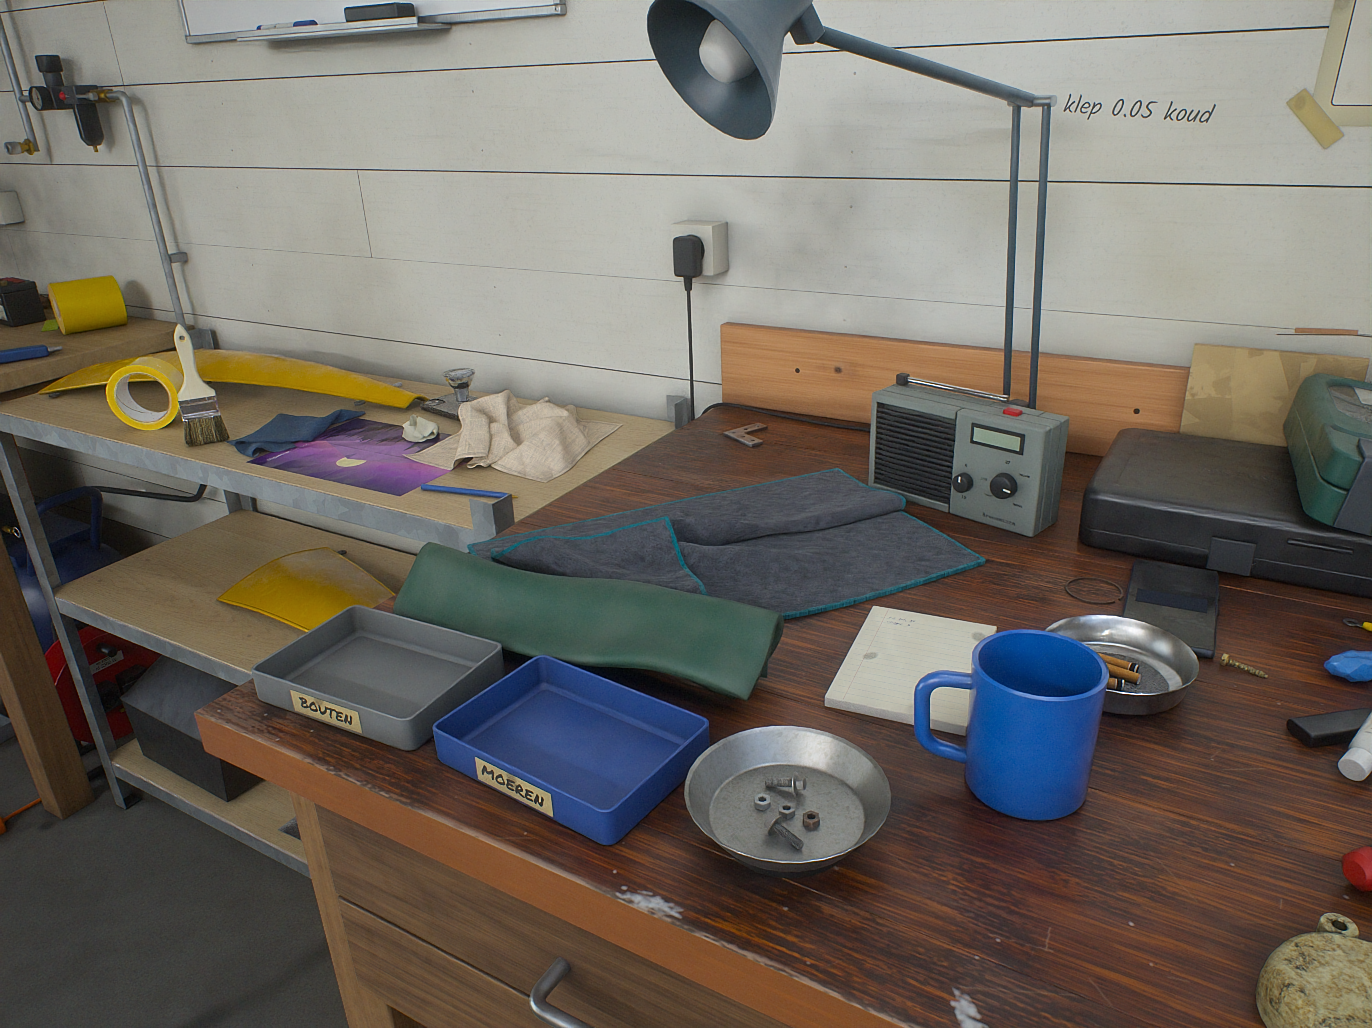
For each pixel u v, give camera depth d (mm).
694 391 1484
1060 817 630
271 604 1698
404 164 1610
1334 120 974
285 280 1867
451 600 874
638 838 633
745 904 580
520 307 1597
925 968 534
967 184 1174
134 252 2080
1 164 2215
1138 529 942
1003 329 1216
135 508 2480
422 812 663
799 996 535
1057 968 531
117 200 2043
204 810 1857
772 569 938
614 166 1411
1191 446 1048
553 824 648
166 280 1979
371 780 696
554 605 829
